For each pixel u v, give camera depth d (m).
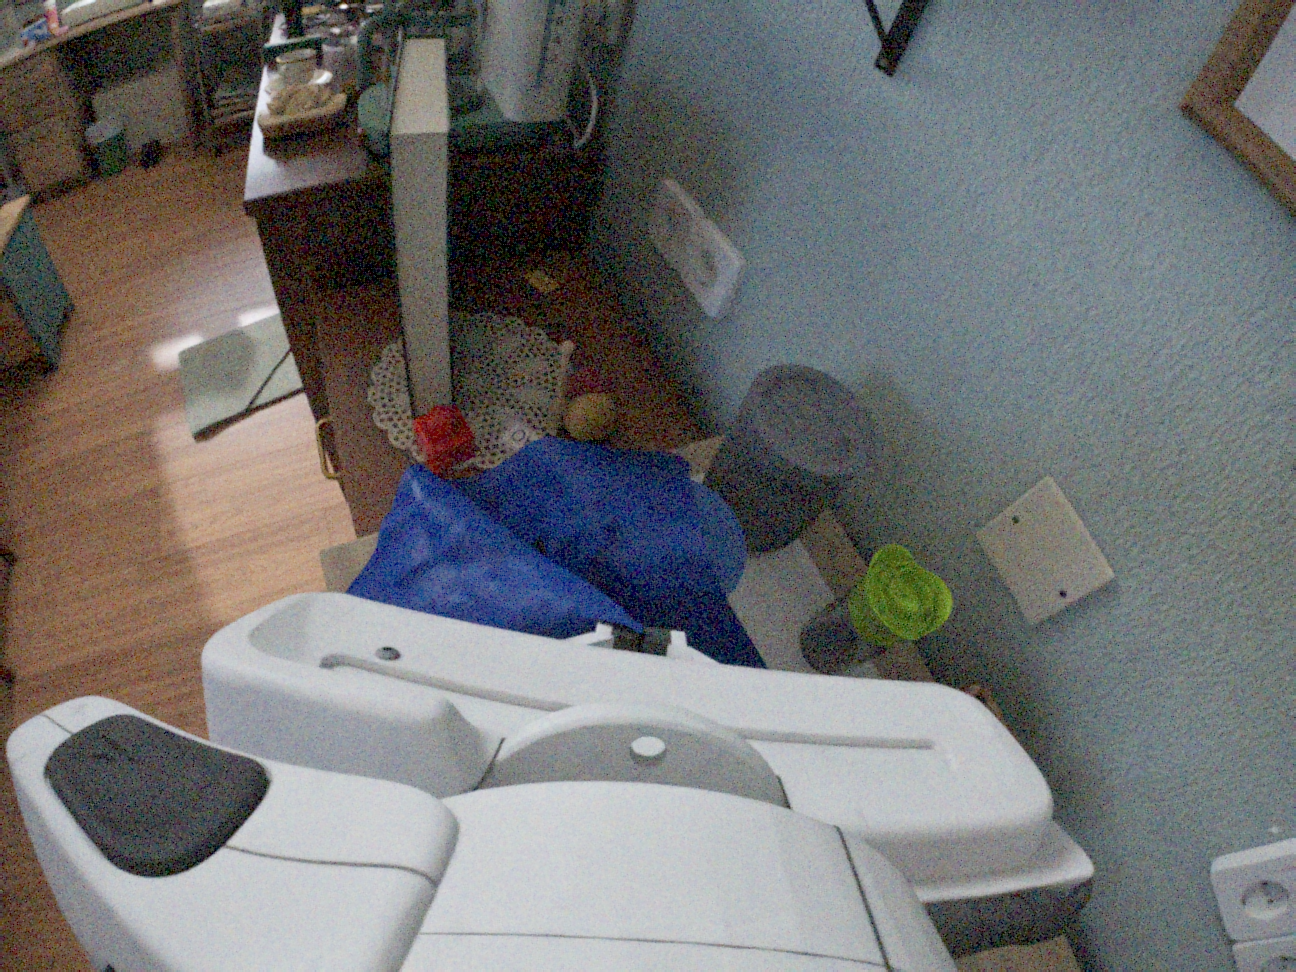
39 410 1.069
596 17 0.580
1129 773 0.281
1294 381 0.164
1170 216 0.202
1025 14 0.222
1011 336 0.319
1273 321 0.168
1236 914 0.176
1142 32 0.169
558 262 0.751
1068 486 0.307
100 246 1.433
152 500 1.059
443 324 0.476
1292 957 0.125
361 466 0.525
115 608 0.908
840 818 0.089
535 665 0.136
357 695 0.087
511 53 0.549
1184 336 0.217
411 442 0.552
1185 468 0.233
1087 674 0.312
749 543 0.419
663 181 0.595
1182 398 0.226
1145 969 0.244
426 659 0.127
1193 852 0.227
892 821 0.088
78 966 0.479
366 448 0.537
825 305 0.460
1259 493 0.193
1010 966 0.285
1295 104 0.112
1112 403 0.267
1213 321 0.199
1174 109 0.176
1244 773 0.200
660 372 0.676
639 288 0.733
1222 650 0.220
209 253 1.510
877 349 0.425
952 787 0.098
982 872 0.087
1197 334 0.209
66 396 1.117
